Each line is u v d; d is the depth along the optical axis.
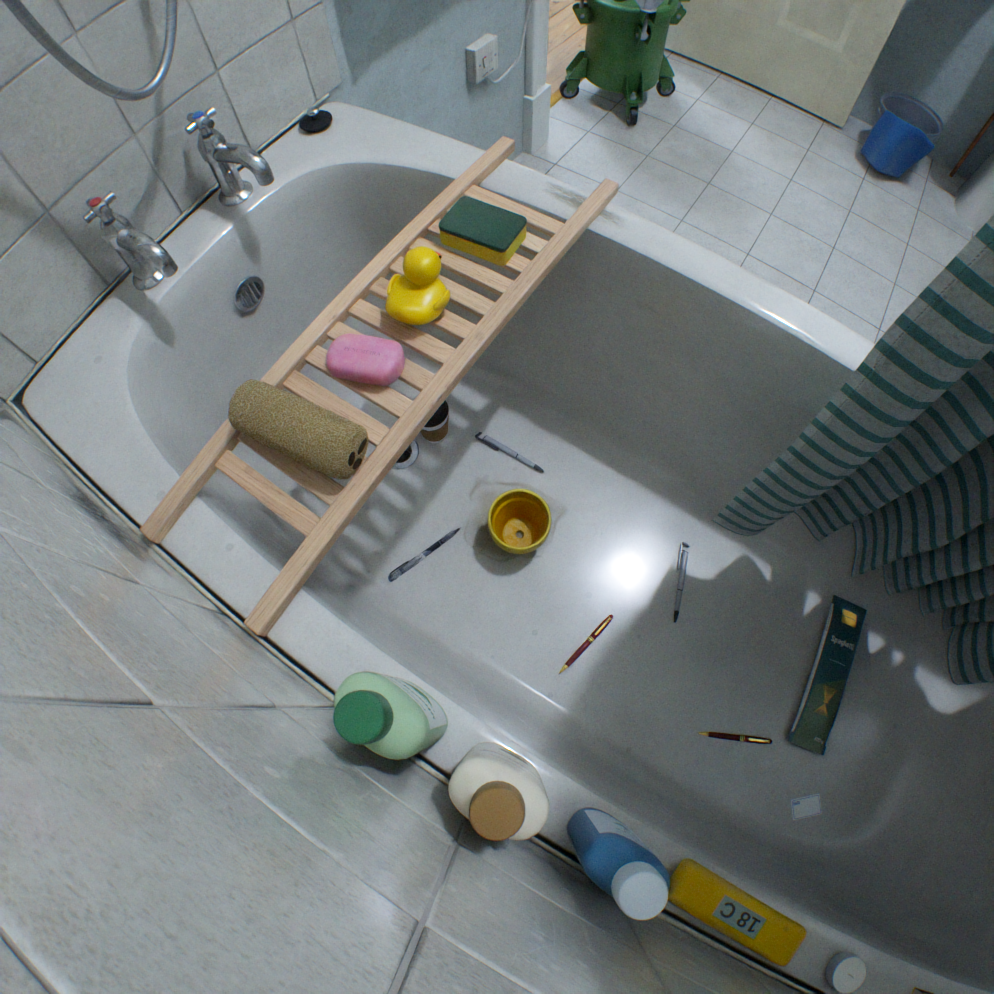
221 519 0.600
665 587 0.986
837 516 0.769
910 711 0.891
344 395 1.095
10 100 0.457
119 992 0.084
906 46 1.341
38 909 0.088
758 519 0.782
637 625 0.965
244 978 0.113
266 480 0.595
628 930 0.358
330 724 0.437
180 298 0.735
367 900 0.196
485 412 1.109
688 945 0.400
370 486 0.585
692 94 1.659
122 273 0.721
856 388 0.480
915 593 0.881
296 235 0.849
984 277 0.317
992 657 0.675
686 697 0.921
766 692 0.918
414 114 1.076
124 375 0.668
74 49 0.482
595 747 0.872
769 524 0.797
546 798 0.362
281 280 0.877
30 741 0.139
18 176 0.517
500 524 1.002
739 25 1.522
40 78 0.471
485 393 1.123
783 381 0.739
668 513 1.032
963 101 1.361
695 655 0.944
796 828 0.835
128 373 0.674
